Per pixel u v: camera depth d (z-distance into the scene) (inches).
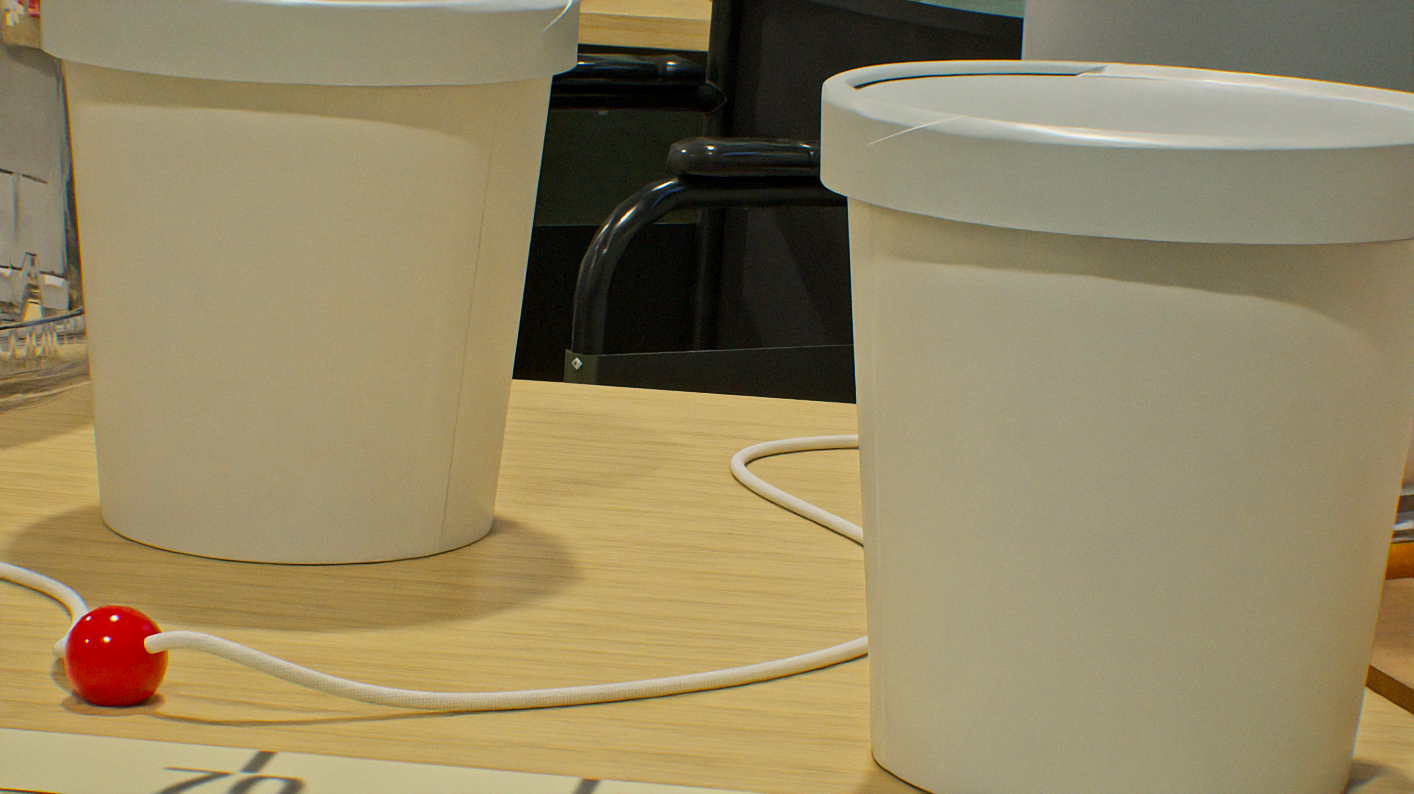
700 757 24.22
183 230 28.02
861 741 24.72
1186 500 22.53
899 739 23.81
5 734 23.98
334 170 27.76
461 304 28.56
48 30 28.50
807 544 29.93
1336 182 22.06
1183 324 22.24
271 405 28.21
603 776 23.73
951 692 23.32
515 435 33.39
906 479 23.30
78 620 26.34
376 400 28.36
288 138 27.66
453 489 29.02
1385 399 23.04
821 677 26.18
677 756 24.22
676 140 161.09
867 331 23.50
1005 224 22.18
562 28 28.64
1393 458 23.36
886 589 23.71
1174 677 22.83
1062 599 22.77
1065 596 22.76
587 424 33.97
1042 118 23.10
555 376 117.53
